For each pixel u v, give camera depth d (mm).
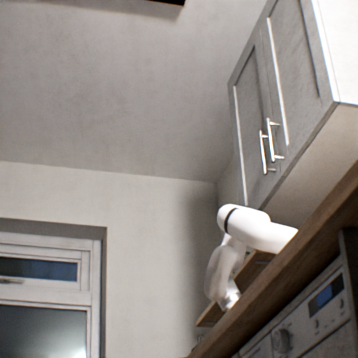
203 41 2943
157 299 3517
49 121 3404
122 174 3854
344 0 2030
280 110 2176
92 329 3518
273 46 2311
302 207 2298
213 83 3197
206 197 3919
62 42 2910
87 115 3375
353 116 1854
